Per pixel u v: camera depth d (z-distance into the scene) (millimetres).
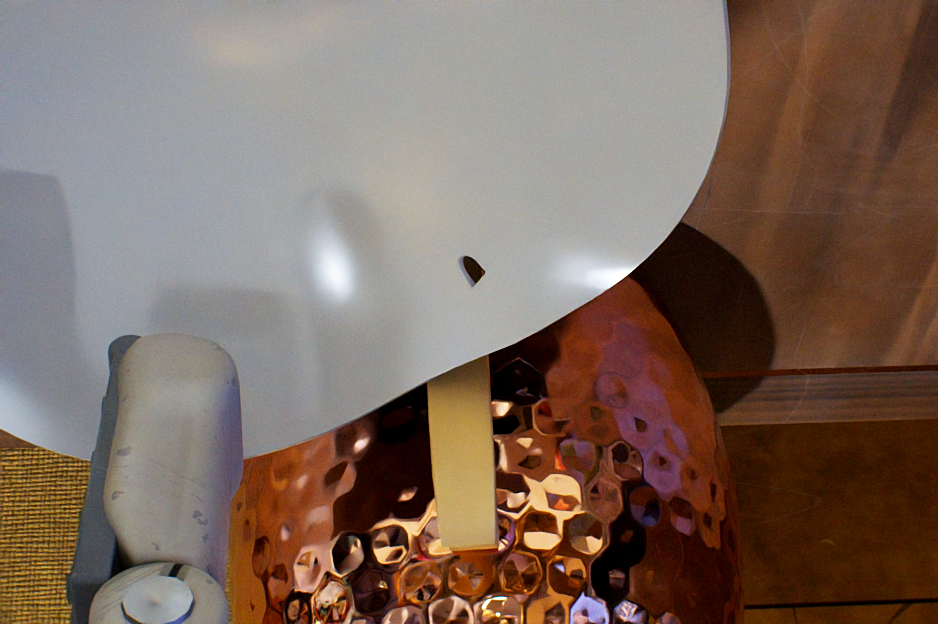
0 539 577
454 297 334
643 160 307
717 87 294
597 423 372
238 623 389
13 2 329
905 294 452
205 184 346
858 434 1065
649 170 307
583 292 320
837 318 460
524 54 308
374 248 340
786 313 457
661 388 386
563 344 379
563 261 321
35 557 575
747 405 495
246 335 352
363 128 331
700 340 466
